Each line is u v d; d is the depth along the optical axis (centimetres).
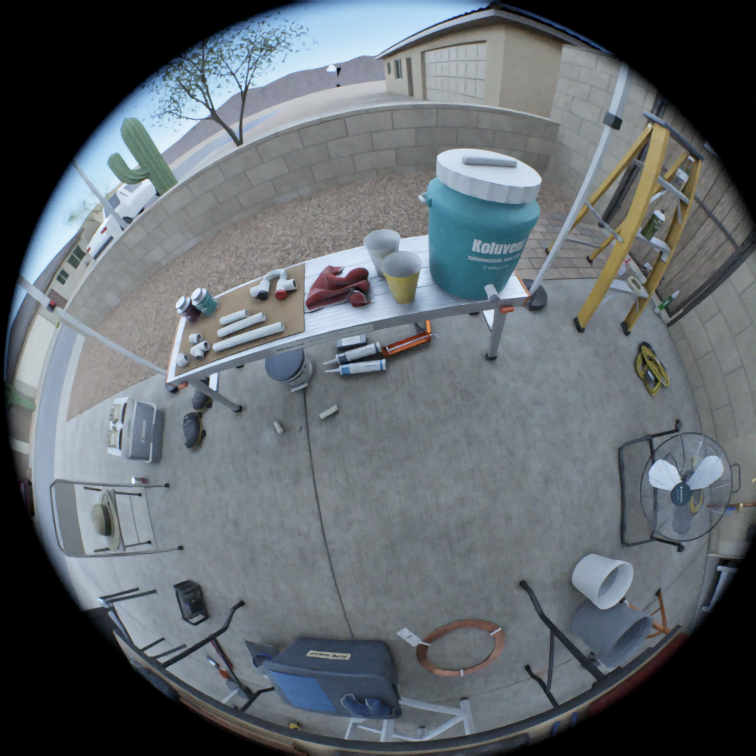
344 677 39.6
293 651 53.1
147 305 160.2
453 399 104.0
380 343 116.0
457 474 93.0
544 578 71.1
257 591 76.5
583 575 61.4
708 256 49.2
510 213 34.9
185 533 86.6
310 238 151.8
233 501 93.8
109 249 115.2
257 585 77.9
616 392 96.6
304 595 76.7
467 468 93.5
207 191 136.9
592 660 37.3
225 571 79.8
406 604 74.0
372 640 66.6
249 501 93.8
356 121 122.6
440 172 35.4
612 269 75.8
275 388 112.5
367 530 87.6
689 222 53.3
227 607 71.0
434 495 90.9
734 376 46.2
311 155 145.1
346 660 50.7
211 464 100.9
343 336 64.7
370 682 38.5
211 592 73.8
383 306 62.3
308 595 76.8
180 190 119.4
